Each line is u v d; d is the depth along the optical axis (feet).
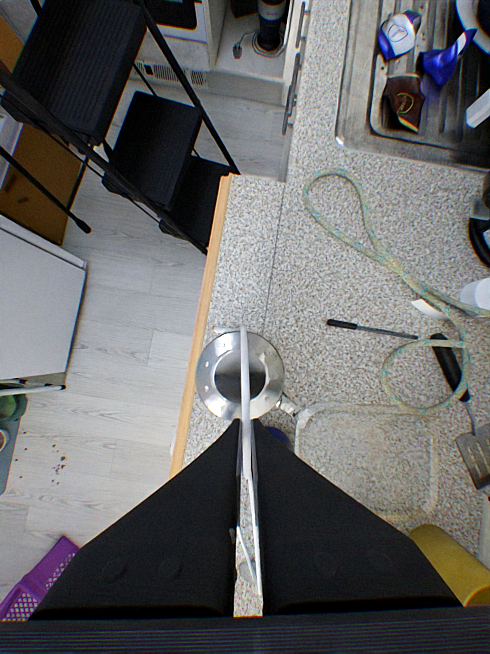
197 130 2.860
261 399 0.698
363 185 1.294
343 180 1.293
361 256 1.262
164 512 0.202
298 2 3.084
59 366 3.796
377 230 1.276
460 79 1.378
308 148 1.301
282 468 0.272
